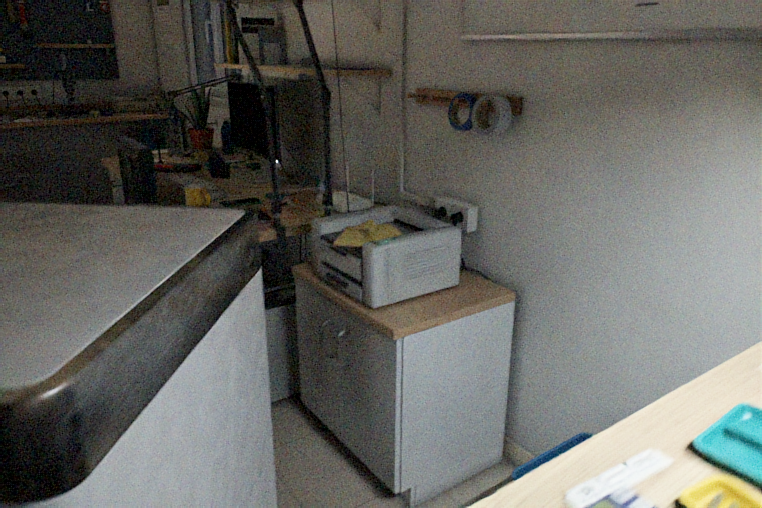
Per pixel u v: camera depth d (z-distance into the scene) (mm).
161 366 815
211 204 2325
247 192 2521
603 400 1649
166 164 2943
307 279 1933
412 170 2174
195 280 921
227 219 1174
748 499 574
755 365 842
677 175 1358
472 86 1843
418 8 1983
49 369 625
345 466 1978
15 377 610
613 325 1577
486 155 1848
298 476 1931
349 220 1902
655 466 631
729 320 1321
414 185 2180
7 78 4023
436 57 1955
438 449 1797
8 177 4127
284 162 3050
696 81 1285
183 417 894
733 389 782
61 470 616
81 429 632
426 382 1685
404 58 2086
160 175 2845
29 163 3775
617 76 1435
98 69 4323
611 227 1526
